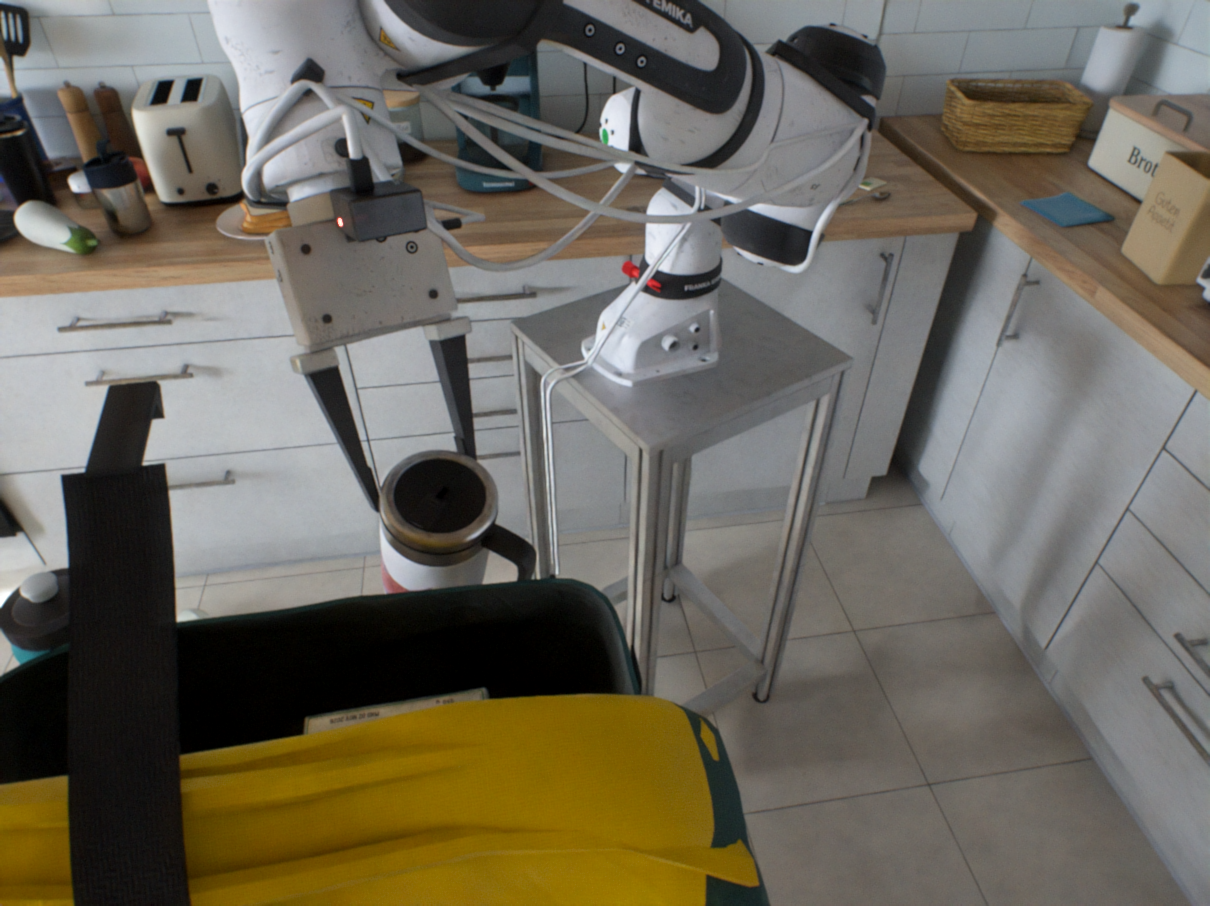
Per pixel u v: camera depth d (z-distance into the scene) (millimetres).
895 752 1734
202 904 208
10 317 1527
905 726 1782
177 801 207
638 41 498
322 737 227
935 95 2135
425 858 220
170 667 215
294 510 1939
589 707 237
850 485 2292
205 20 1758
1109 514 1523
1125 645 1517
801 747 1741
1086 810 1639
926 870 1547
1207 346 1284
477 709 229
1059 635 1700
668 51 514
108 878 202
